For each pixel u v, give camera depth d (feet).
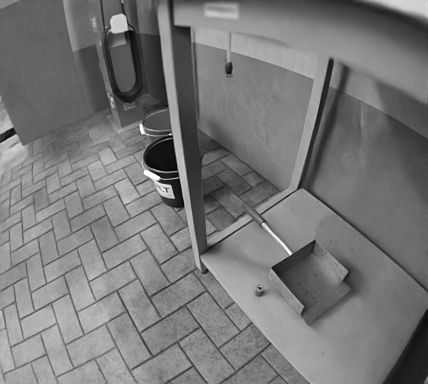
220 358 2.199
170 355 2.204
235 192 3.938
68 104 5.571
